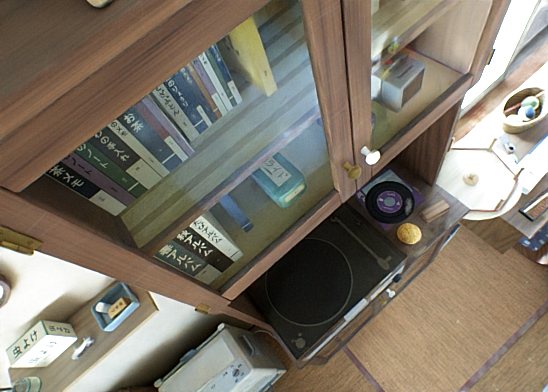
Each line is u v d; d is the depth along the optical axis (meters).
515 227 1.413
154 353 1.292
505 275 1.655
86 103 0.251
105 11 0.222
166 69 0.273
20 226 0.281
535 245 1.648
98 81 0.246
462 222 1.793
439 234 1.129
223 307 0.664
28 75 0.210
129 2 0.220
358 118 0.518
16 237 0.284
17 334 0.771
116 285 0.819
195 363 1.240
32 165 0.256
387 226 1.177
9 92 0.208
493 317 1.591
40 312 0.771
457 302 1.654
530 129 1.581
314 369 1.676
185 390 1.207
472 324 1.599
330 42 0.371
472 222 1.714
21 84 0.209
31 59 0.217
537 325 1.538
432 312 1.661
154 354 1.297
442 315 1.645
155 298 1.041
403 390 1.550
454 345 1.579
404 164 1.250
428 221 1.138
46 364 0.796
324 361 1.537
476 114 2.074
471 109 2.097
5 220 0.270
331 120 0.474
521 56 2.175
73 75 0.220
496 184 1.426
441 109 0.716
